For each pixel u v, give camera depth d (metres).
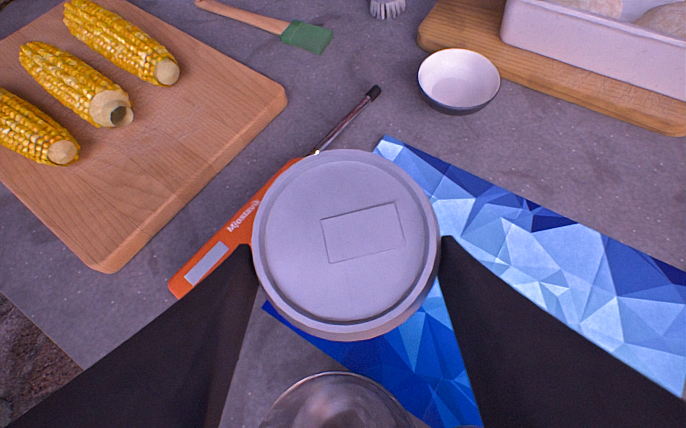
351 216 0.103
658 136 0.334
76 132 0.347
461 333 0.097
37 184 0.321
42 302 0.293
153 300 0.288
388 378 0.252
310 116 0.369
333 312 0.100
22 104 0.320
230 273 0.102
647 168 0.319
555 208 0.306
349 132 0.356
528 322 0.079
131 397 0.067
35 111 0.316
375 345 0.263
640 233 0.292
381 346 0.262
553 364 0.069
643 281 0.273
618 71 0.333
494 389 0.075
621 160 0.325
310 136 0.357
